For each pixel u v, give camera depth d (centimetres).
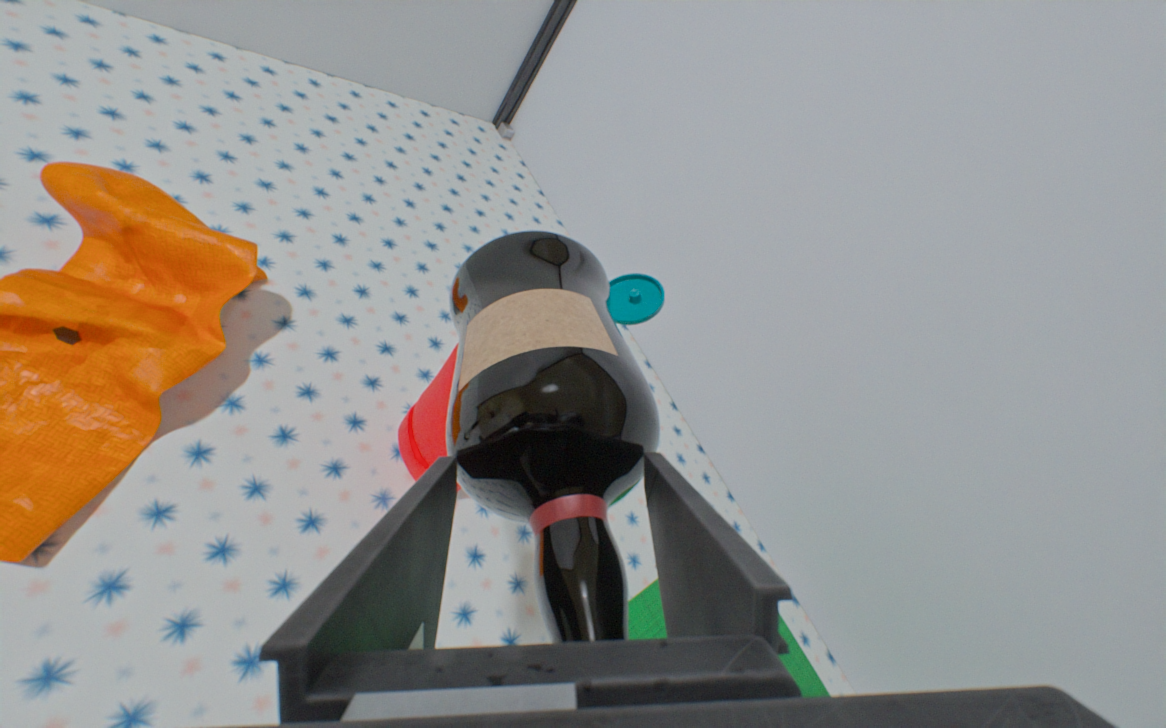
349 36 60.0
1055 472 40.1
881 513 49.3
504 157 76.6
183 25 51.6
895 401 47.4
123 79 44.2
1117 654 38.9
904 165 44.7
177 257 32.9
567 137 72.3
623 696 5.2
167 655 25.4
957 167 42.2
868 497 50.0
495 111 79.4
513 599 37.5
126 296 33.1
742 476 59.3
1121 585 38.3
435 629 10.4
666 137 61.1
